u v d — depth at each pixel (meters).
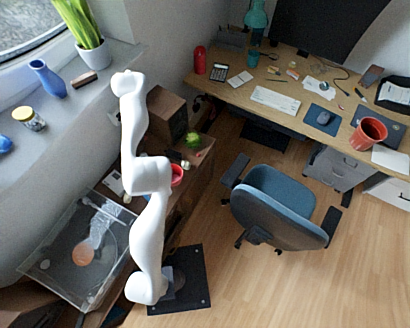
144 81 0.654
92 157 1.099
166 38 1.184
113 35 1.010
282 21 1.356
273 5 1.530
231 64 1.569
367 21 1.194
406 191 1.620
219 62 1.575
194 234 1.757
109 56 0.913
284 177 1.495
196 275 1.620
